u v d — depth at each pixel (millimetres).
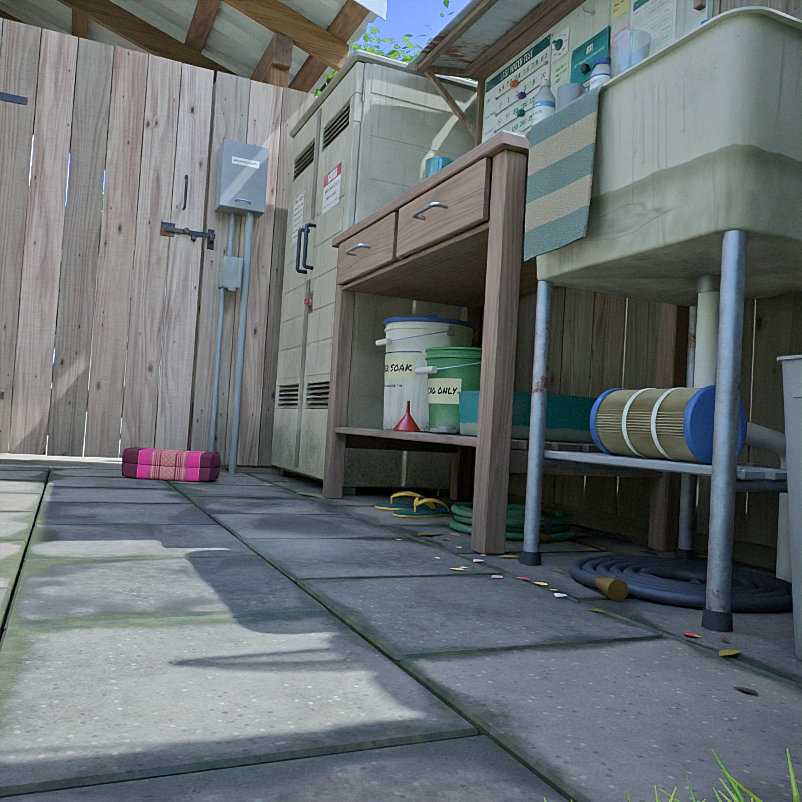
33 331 3012
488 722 650
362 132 2628
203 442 3283
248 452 3364
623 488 1950
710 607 1032
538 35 2422
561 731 640
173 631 864
